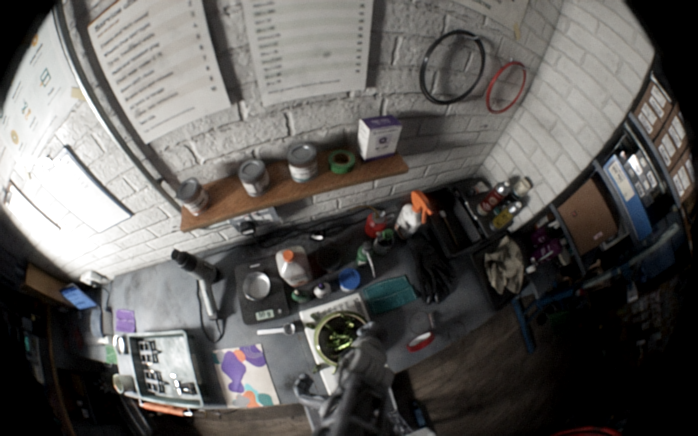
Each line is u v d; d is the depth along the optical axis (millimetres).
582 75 214
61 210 212
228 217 418
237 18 192
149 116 243
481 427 858
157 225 496
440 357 1277
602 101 183
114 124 210
